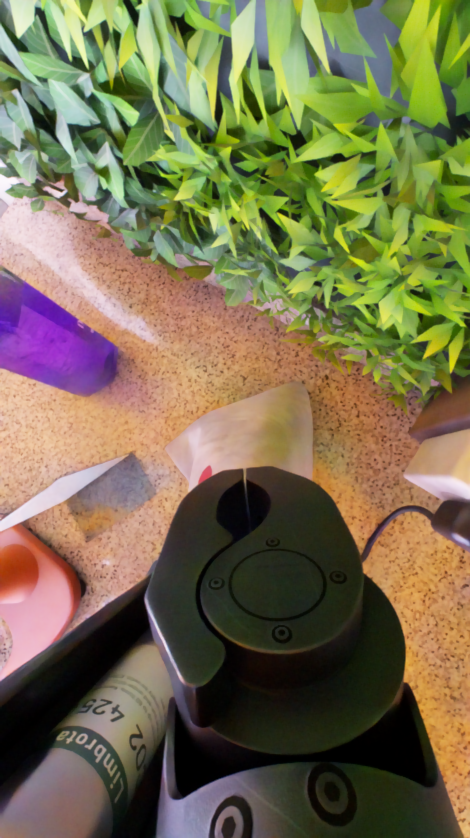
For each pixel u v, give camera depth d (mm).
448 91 127
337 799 56
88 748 179
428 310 206
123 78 175
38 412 444
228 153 161
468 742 319
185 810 64
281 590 90
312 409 384
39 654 203
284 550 105
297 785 59
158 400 417
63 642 219
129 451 415
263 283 255
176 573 100
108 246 458
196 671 71
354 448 371
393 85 123
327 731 70
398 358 250
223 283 269
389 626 91
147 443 412
